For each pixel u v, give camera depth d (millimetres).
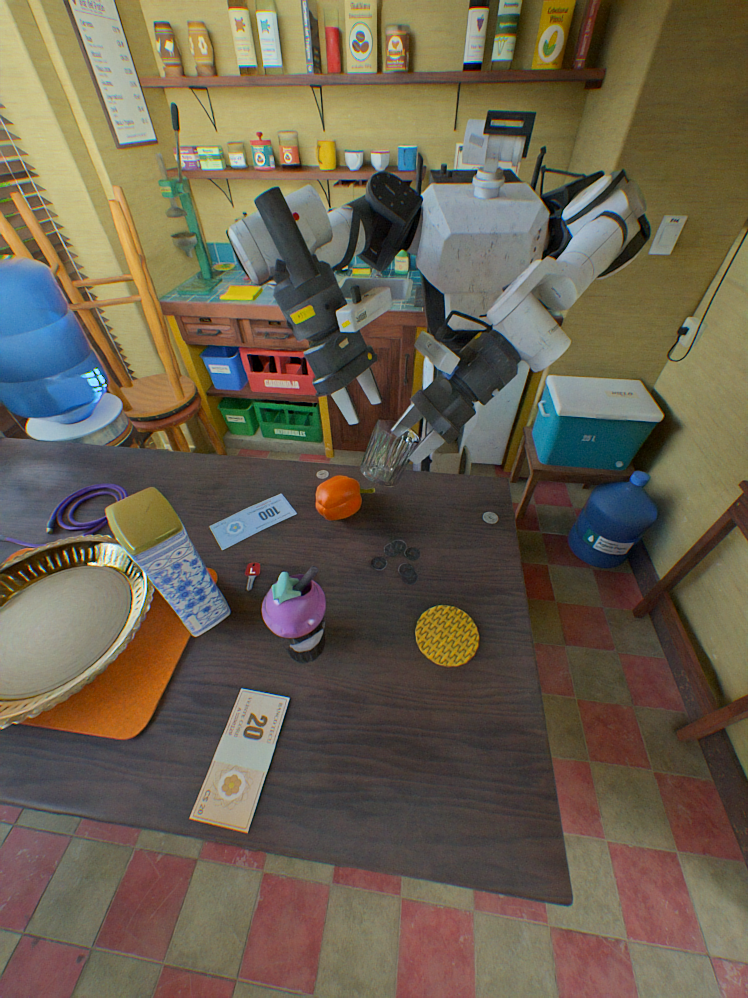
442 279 856
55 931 1040
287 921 1049
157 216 1778
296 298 502
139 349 1886
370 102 1698
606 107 1391
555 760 1299
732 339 1360
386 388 1999
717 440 1387
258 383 2156
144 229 1706
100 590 616
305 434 2352
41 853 1148
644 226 636
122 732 478
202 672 531
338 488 675
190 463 840
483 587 620
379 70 1627
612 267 652
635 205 643
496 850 403
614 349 1701
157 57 1685
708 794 1233
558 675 1491
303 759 460
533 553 1893
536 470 1787
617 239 581
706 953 1004
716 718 1184
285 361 2249
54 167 1402
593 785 1251
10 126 1334
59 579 631
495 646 553
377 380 1974
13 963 1001
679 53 1104
